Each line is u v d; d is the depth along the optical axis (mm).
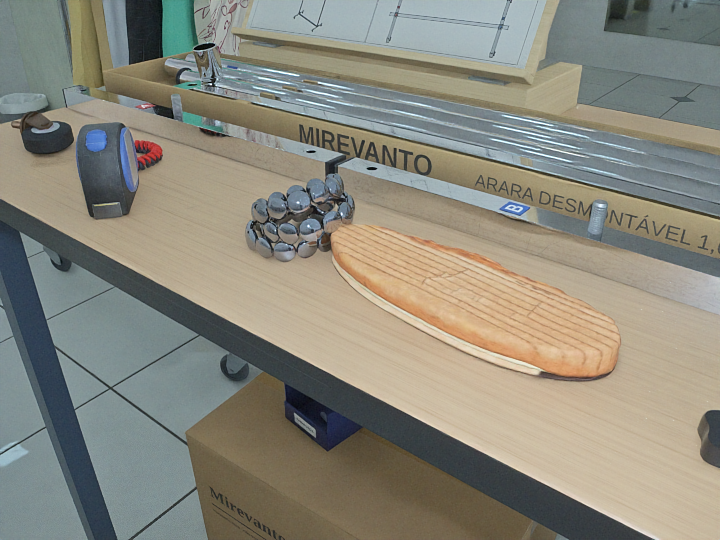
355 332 370
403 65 748
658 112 3459
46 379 824
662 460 282
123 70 834
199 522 1173
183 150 644
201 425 976
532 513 283
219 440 948
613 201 457
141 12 1175
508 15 662
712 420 286
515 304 358
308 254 443
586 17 4326
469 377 334
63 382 847
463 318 346
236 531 1007
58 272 1981
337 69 793
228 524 1014
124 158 497
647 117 736
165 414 1426
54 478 1262
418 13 723
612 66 4352
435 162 542
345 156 555
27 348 788
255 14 866
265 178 576
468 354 350
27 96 2891
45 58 2737
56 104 2839
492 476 290
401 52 713
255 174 584
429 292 372
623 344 357
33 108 2765
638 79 4116
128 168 507
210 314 391
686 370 336
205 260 445
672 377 332
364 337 366
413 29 725
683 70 4074
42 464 1294
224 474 943
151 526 1165
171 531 1156
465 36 688
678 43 4027
